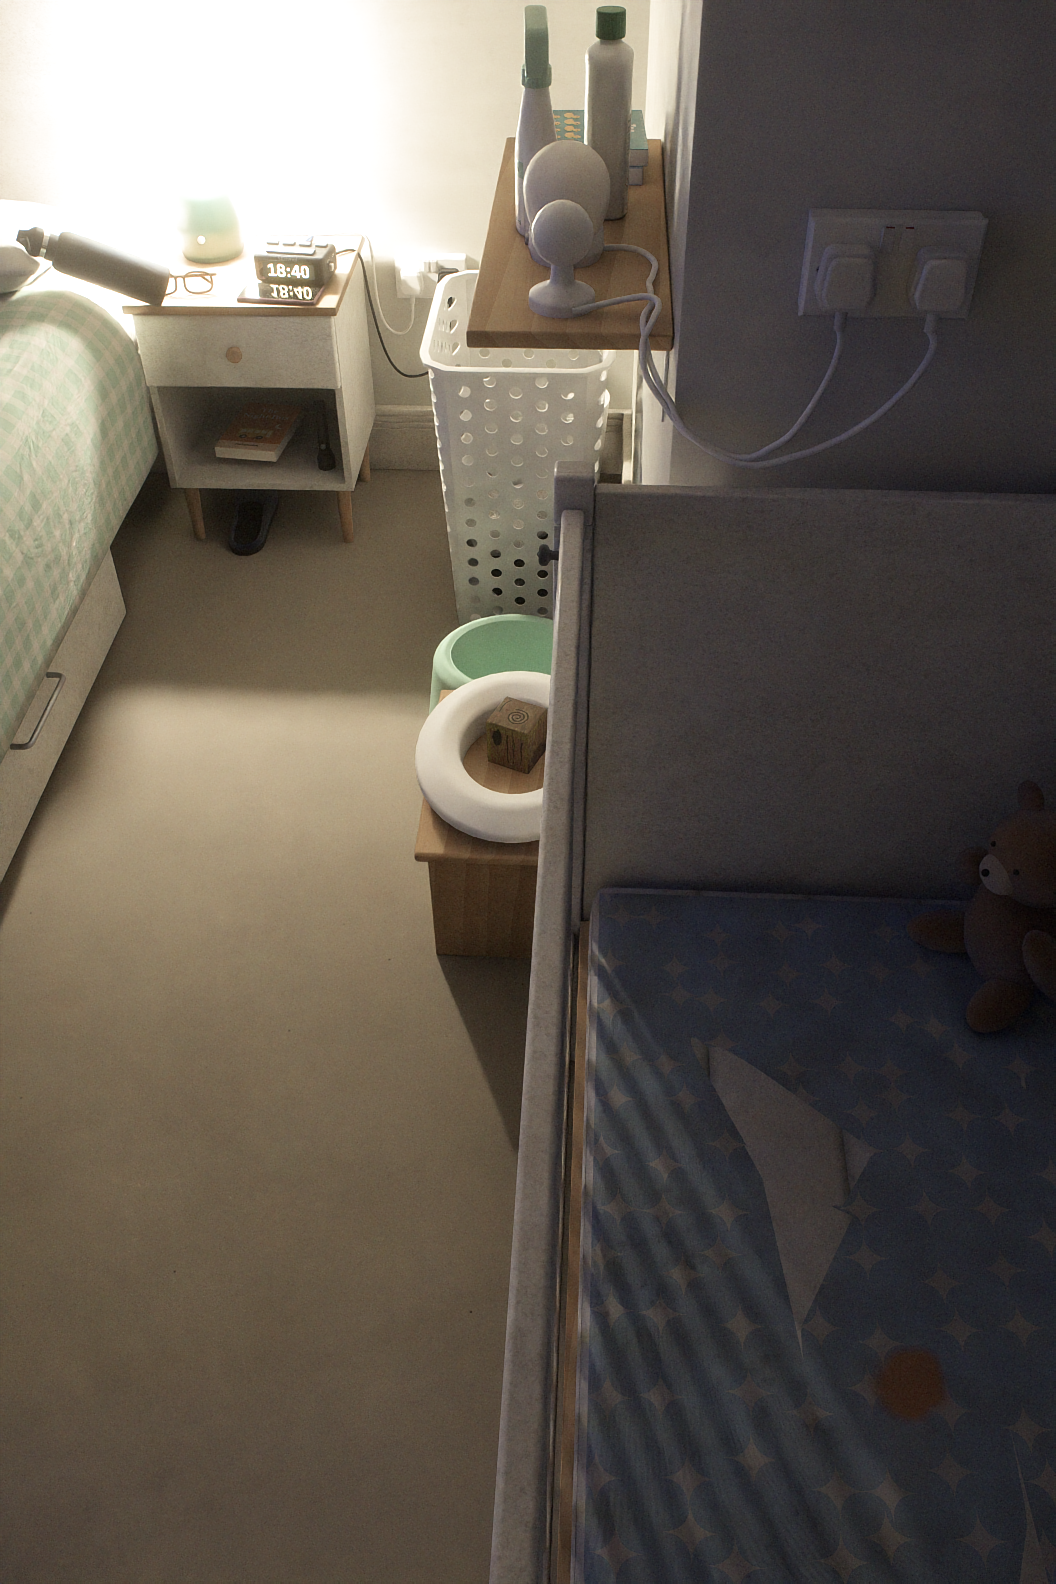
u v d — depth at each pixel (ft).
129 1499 4.723
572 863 4.912
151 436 8.356
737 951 4.938
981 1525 3.491
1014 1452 3.626
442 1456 4.827
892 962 4.892
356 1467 4.801
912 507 4.058
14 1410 4.954
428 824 6.105
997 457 4.152
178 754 7.656
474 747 6.490
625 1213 4.168
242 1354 5.108
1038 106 3.452
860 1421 3.694
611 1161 4.303
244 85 8.244
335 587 8.862
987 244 3.705
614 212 4.821
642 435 6.969
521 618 7.829
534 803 5.936
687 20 3.932
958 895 5.225
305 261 8.029
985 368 3.955
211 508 9.607
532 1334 2.207
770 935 4.992
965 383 3.991
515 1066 6.071
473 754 6.453
